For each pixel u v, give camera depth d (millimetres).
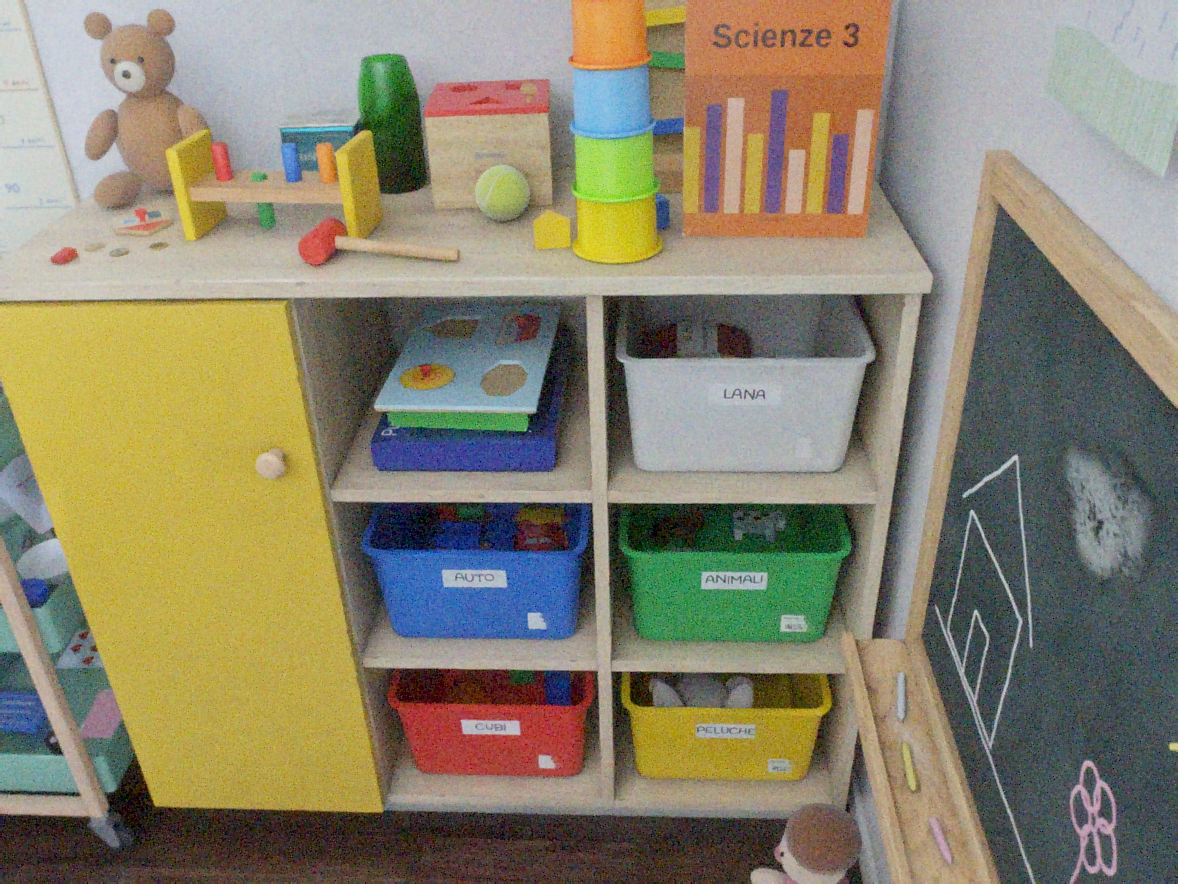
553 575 1396
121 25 1419
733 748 1554
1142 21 619
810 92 1126
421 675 1699
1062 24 741
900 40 1350
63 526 1330
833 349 1406
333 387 1321
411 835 1626
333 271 1164
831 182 1175
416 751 1595
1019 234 884
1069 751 776
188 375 1206
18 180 1534
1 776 1560
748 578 1383
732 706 1566
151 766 1559
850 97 1125
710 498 1285
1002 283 927
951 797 1045
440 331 1481
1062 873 787
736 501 1285
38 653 1396
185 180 1228
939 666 1126
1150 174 675
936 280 1184
